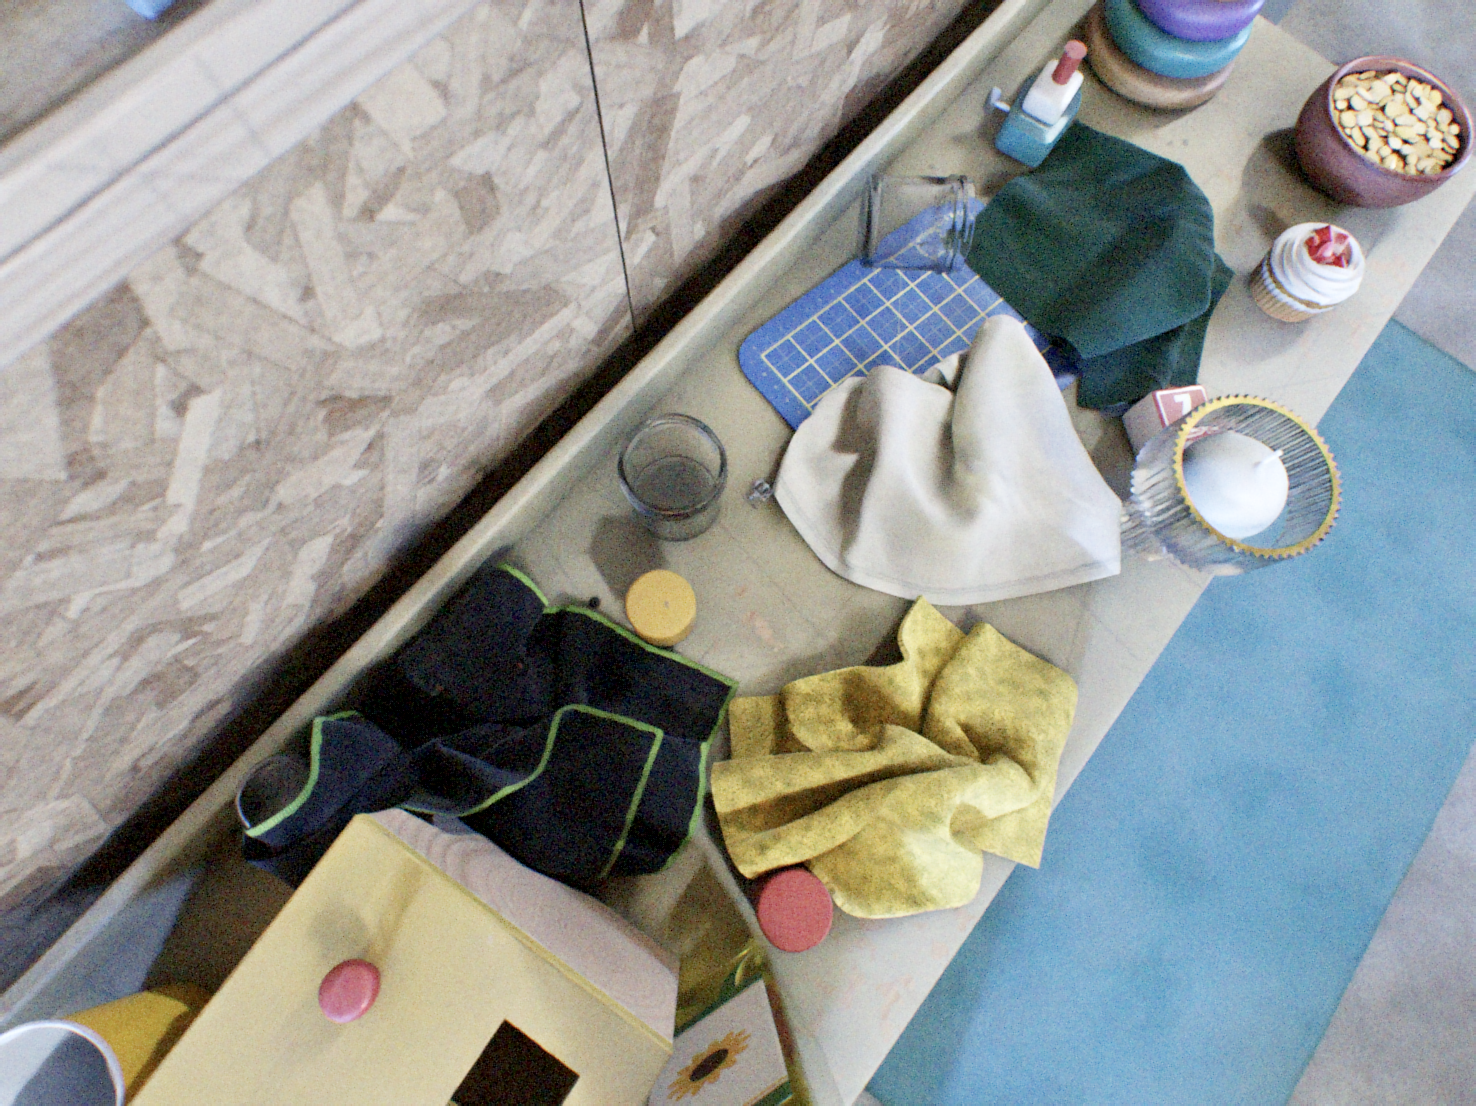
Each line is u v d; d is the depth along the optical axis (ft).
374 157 0.852
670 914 1.461
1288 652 4.293
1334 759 4.154
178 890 1.421
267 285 0.853
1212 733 4.149
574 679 1.496
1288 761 4.135
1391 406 4.742
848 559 1.631
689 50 1.178
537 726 1.382
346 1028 1.000
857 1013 1.438
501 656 1.417
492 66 0.898
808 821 1.381
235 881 1.430
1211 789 4.072
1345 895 3.974
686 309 1.848
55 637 0.949
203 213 0.484
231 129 0.462
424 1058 0.996
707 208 1.580
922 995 1.452
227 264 0.796
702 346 1.711
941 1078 3.644
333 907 1.035
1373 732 4.205
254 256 0.815
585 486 1.669
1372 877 4.006
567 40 0.964
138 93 0.412
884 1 1.593
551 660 1.539
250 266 0.819
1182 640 4.273
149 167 0.441
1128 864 3.947
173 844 1.307
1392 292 1.931
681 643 1.595
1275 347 1.868
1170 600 1.685
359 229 0.902
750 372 1.754
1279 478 1.376
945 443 1.718
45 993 1.269
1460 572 4.483
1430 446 4.686
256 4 0.431
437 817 1.282
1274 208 1.975
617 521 1.654
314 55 0.472
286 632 1.375
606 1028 1.018
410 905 1.041
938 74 1.834
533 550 1.626
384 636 1.418
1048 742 1.454
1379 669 4.300
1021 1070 3.674
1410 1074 3.789
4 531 0.797
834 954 1.461
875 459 1.607
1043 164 1.959
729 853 1.407
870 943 1.470
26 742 1.032
